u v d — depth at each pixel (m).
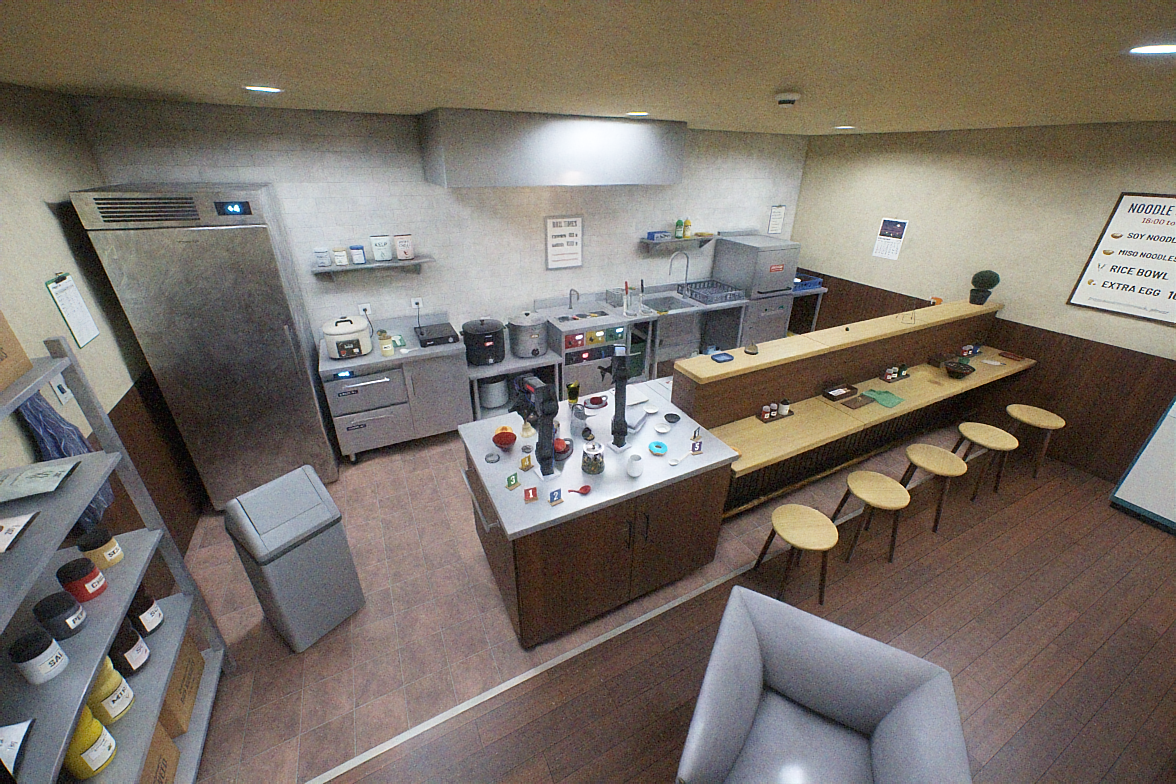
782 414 2.864
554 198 4.044
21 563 1.170
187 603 1.869
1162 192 3.028
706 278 5.210
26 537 1.247
